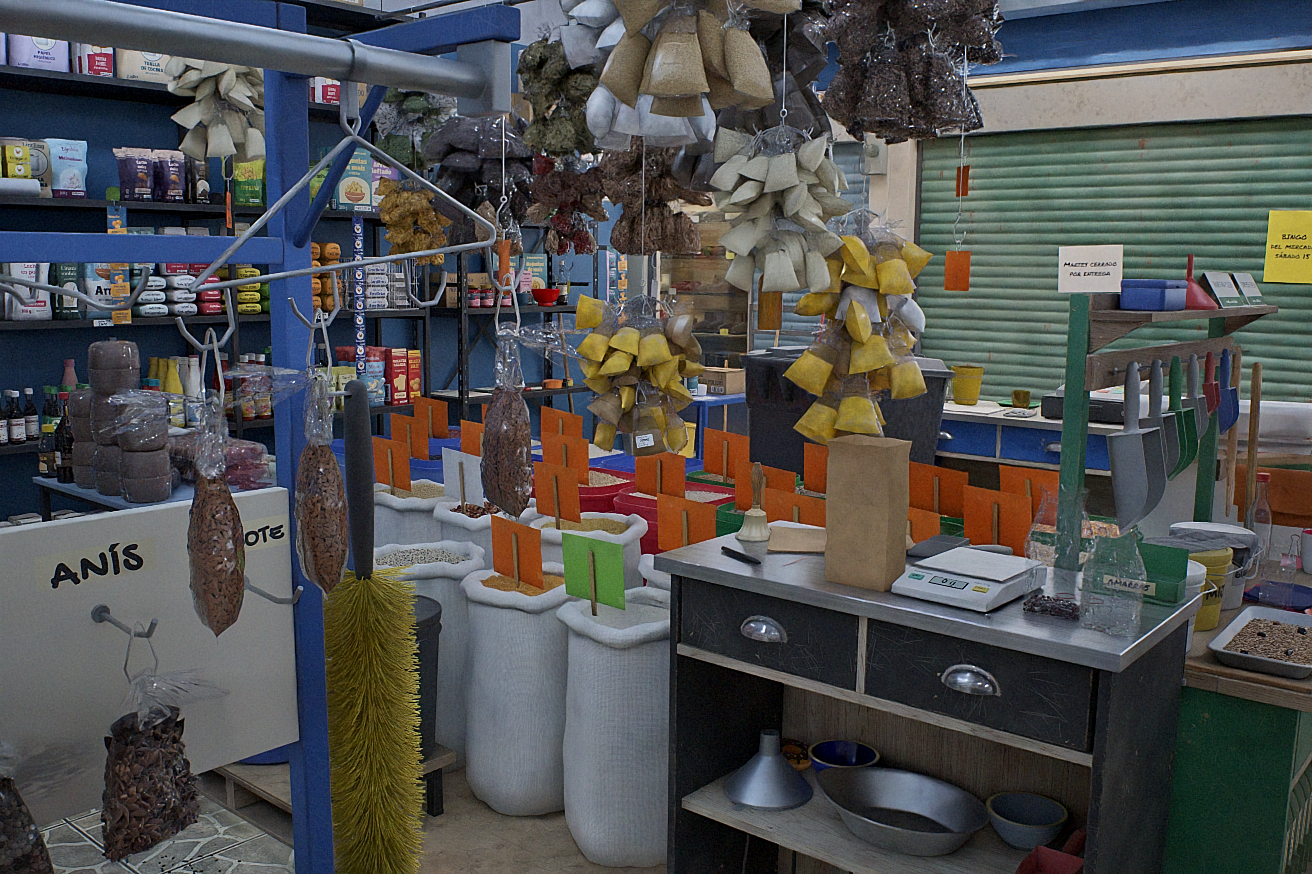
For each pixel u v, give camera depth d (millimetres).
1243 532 2553
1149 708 1917
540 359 6540
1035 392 7820
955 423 5087
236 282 617
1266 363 6865
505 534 2945
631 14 2056
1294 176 6652
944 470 3369
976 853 2141
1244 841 2106
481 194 4629
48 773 782
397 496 3749
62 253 752
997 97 7666
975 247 7986
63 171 4104
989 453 4998
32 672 768
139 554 818
